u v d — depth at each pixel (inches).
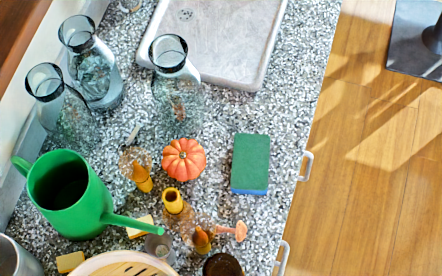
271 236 40.23
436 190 77.90
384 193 78.18
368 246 75.15
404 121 82.69
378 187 78.60
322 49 46.63
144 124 44.52
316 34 47.29
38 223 41.49
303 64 46.10
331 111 84.00
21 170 39.80
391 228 76.01
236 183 40.80
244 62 46.31
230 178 42.26
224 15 48.43
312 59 46.26
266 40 47.11
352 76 86.35
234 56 46.60
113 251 37.76
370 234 75.84
